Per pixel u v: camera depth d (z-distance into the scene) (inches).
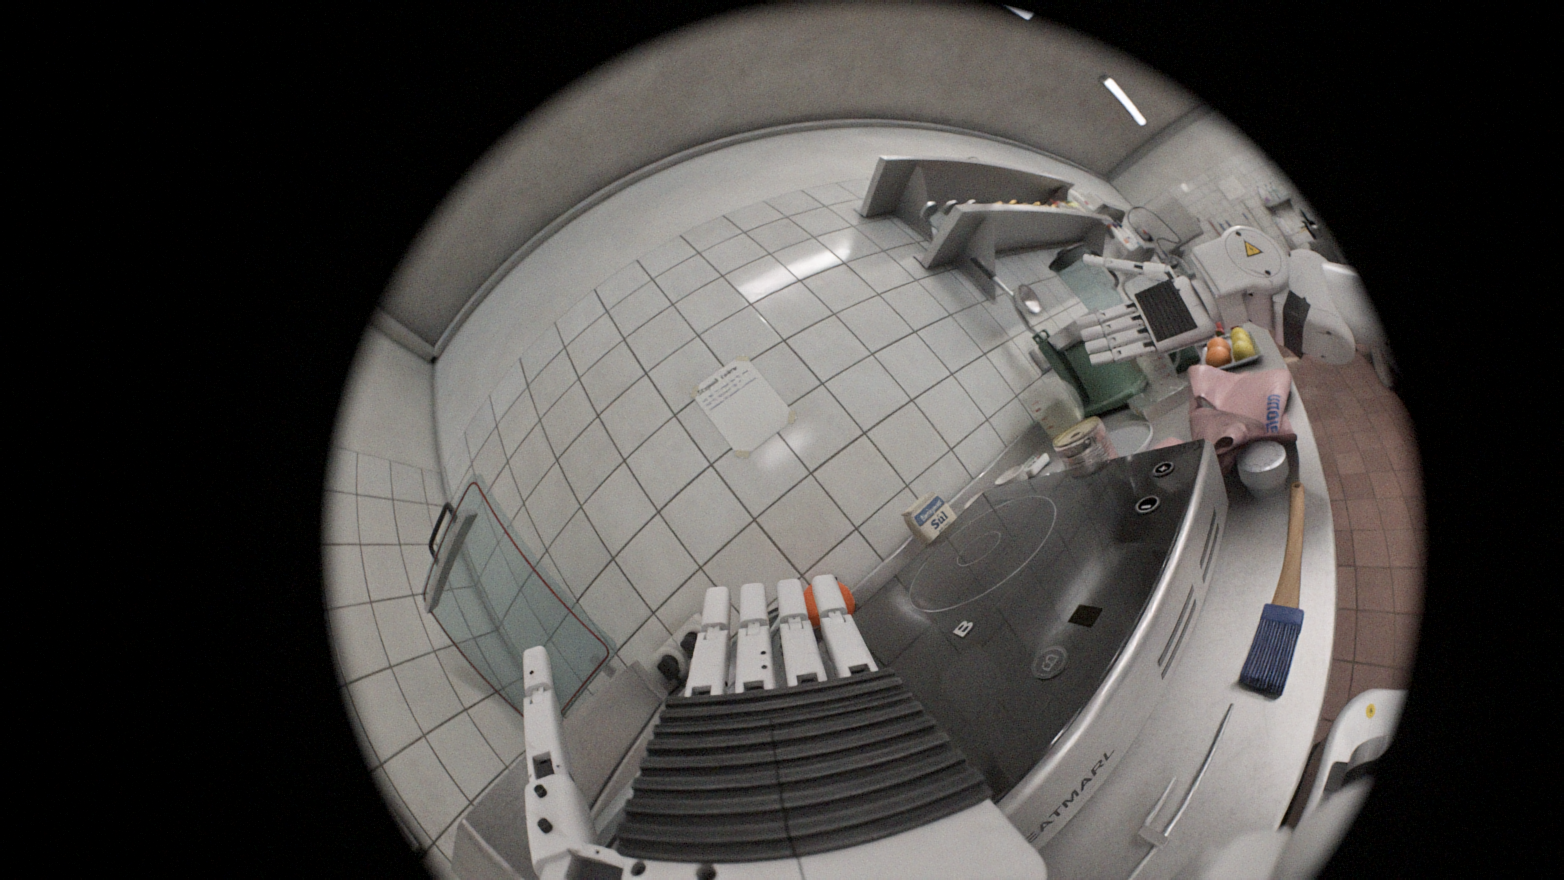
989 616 8.78
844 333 26.20
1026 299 24.34
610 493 20.99
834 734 2.71
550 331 17.28
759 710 3.01
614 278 19.11
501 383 15.56
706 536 23.41
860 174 26.55
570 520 19.81
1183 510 5.53
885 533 27.25
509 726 11.86
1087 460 12.42
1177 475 6.49
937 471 28.53
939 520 22.69
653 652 22.01
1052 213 23.95
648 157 14.54
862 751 2.47
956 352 29.27
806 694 3.42
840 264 26.01
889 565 26.60
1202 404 11.33
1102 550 7.18
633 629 21.55
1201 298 5.35
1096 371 21.84
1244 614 4.50
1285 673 2.36
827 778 2.13
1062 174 44.96
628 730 12.15
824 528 25.91
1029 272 33.26
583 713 9.99
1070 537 8.83
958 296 29.60
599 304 19.01
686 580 23.00
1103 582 6.32
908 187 22.88
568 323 18.00
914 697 7.97
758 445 24.39
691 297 22.08
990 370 30.36
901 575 17.41
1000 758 4.66
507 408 16.36
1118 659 4.64
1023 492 14.72
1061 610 6.76
